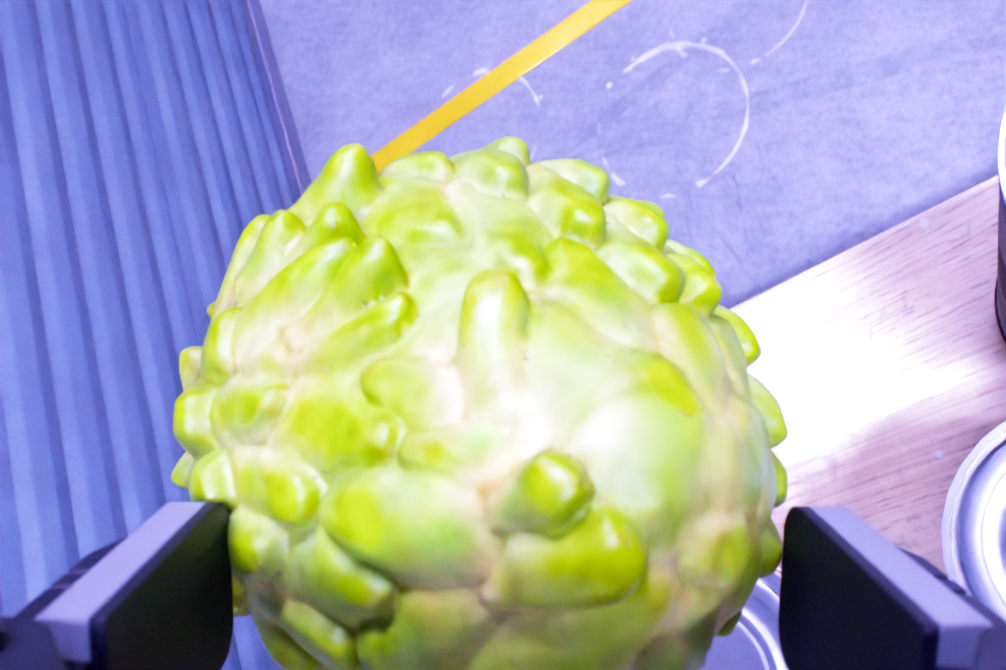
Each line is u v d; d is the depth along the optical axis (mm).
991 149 1222
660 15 1513
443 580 94
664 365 96
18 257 1174
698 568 91
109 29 1575
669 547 88
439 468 94
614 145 1520
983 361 414
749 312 473
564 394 92
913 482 421
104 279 1287
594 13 1580
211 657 109
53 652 71
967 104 1246
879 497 428
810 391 451
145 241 1398
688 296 119
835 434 442
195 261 1476
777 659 334
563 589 84
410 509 94
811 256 1324
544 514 83
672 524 87
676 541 89
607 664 92
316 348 109
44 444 1081
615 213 130
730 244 1390
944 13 1280
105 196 1373
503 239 111
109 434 1178
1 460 1030
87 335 1218
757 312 471
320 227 115
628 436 86
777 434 119
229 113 1759
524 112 1625
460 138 1691
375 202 124
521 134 1621
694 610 93
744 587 103
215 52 1818
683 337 104
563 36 1606
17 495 1028
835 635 100
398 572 96
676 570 90
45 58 1400
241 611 136
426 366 100
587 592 83
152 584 90
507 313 98
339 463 103
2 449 1038
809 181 1342
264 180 1760
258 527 112
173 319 1379
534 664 92
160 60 1639
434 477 95
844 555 97
